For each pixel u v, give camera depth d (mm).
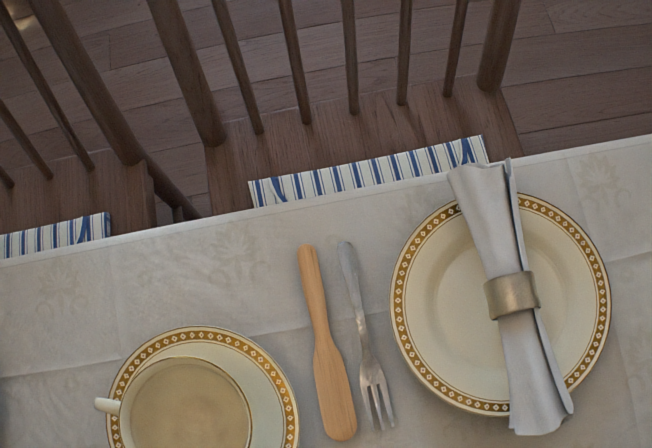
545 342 451
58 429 485
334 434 474
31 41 1452
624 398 485
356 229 528
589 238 497
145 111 1389
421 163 834
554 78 1397
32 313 512
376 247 523
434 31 1431
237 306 512
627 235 522
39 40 1452
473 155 838
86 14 1467
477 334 490
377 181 827
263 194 829
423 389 492
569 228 502
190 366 447
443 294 499
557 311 493
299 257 508
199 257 523
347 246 514
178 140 1368
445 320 493
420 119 876
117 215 846
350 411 479
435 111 879
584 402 486
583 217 527
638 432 477
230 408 460
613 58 1411
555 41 1423
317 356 489
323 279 517
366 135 871
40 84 693
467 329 491
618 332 500
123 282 518
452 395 468
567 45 1421
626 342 498
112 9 1468
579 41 1424
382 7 1451
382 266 519
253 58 1419
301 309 511
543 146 1353
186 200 1135
